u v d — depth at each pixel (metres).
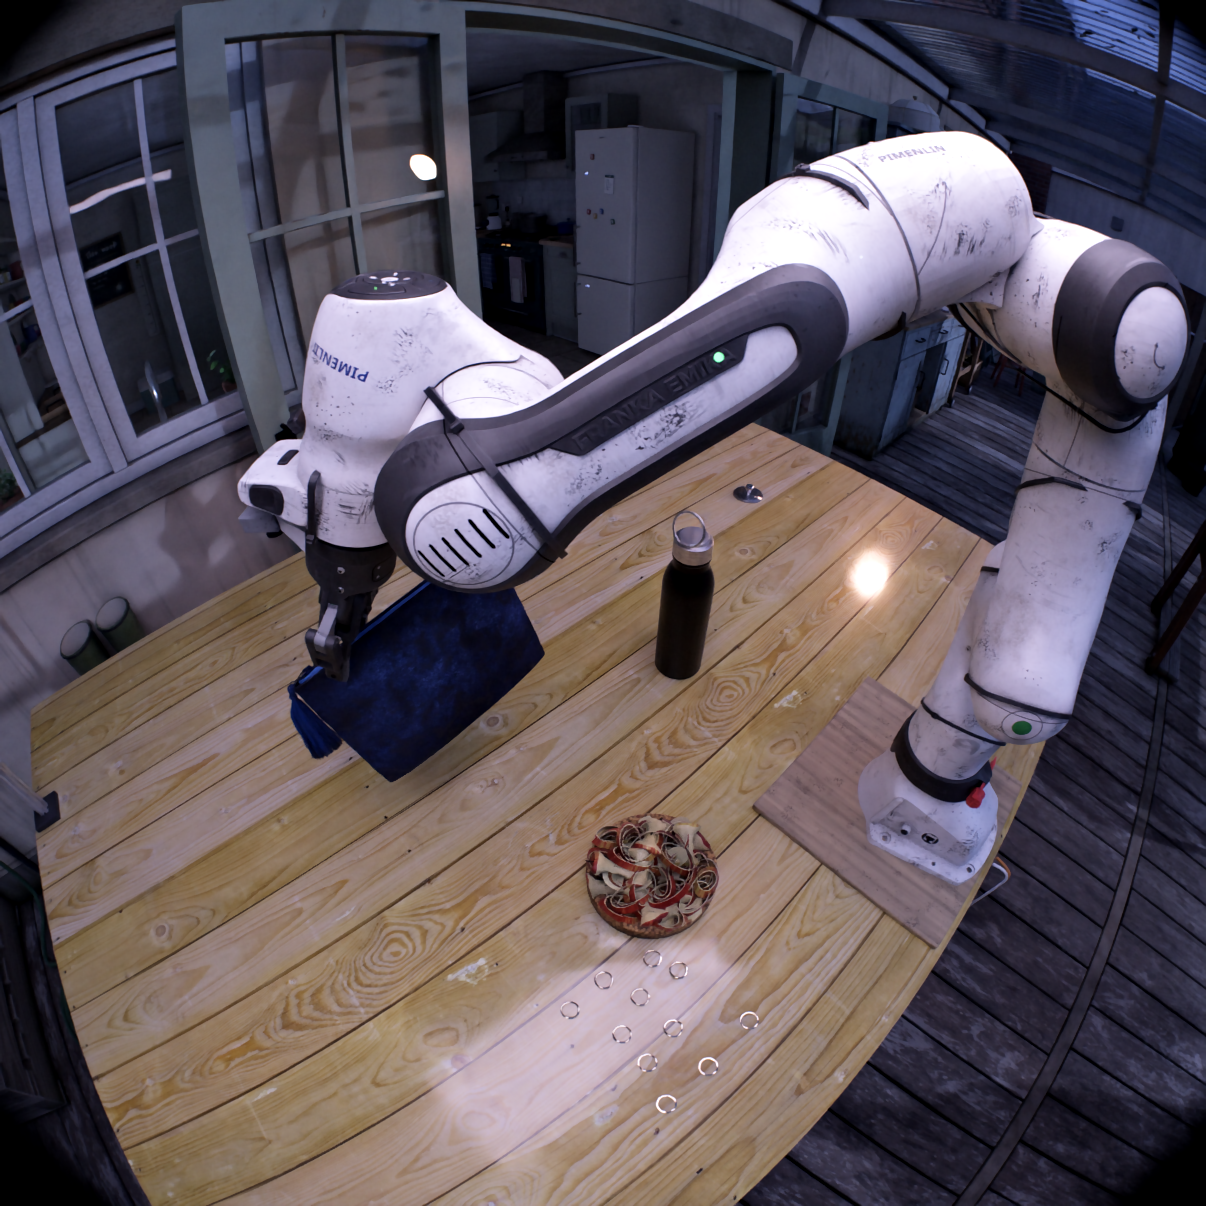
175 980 0.471
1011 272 0.256
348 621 0.437
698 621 0.786
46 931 1.047
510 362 0.319
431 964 0.546
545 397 0.249
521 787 0.732
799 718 0.813
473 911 0.600
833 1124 0.909
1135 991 0.957
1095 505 0.324
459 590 0.285
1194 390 4.213
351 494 0.338
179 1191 0.257
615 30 1.190
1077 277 0.206
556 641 0.929
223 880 0.588
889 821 0.640
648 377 0.233
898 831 0.638
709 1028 0.497
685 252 3.895
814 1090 0.431
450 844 0.665
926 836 0.613
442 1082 0.442
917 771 0.583
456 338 0.300
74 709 0.761
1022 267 0.247
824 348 0.236
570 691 0.854
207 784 0.694
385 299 0.264
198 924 0.535
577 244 3.879
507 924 0.590
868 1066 1.014
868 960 0.540
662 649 0.843
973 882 0.587
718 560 1.085
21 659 0.952
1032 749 0.741
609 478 0.261
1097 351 0.211
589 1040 0.490
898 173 0.215
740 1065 0.462
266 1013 0.469
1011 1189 0.632
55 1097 0.611
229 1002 0.469
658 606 0.991
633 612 0.980
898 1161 0.795
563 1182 0.364
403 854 0.650
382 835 0.667
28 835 1.081
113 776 0.676
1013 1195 0.614
